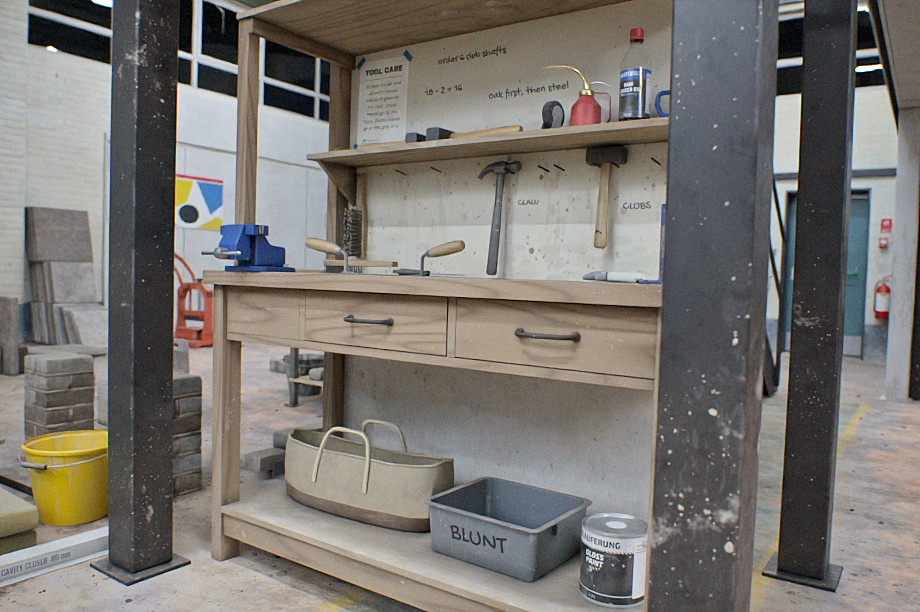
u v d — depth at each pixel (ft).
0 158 23.060
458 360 5.111
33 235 23.816
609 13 6.089
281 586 6.229
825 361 6.485
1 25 22.826
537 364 4.733
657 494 3.478
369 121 7.690
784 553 6.714
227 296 6.615
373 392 7.741
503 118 6.724
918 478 10.262
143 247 6.201
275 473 9.051
